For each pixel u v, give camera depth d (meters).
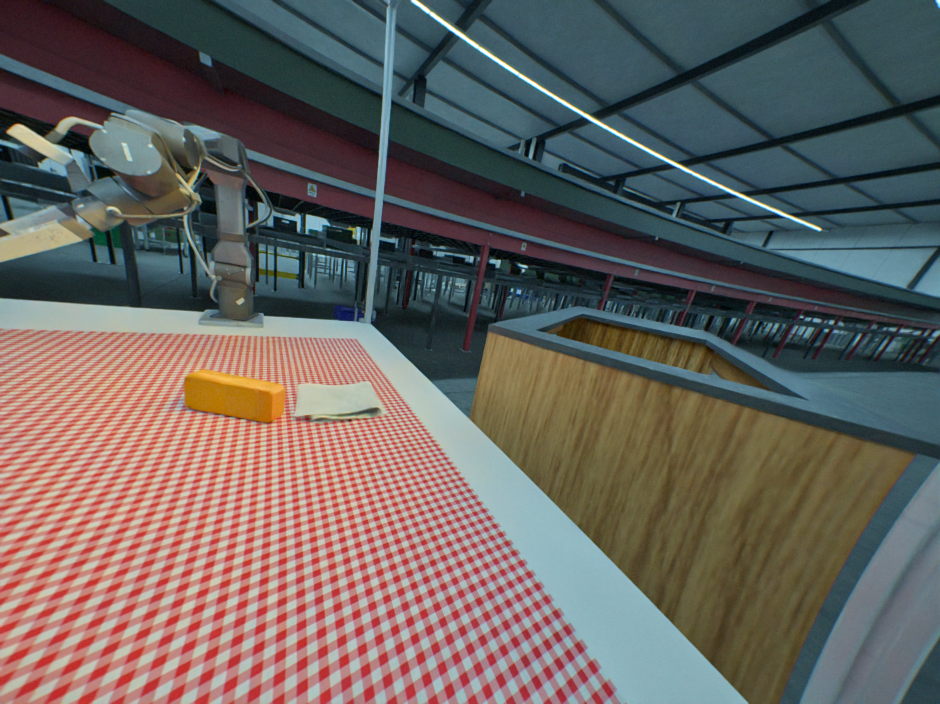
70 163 0.477
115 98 2.007
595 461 0.549
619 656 0.277
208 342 0.732
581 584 0.324
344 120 2.144
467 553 0.326
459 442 0.514
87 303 3.041
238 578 0.276
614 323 1.162
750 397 0.439
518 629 0.274
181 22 1.758
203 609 0.256
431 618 0.268
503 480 0.444
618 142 11.647
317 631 0.250
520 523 0.377
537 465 0.603
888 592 0.211
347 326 1.079
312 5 8.295
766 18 6.686
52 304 0.807
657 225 3.999
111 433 0.417
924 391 7.028
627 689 0.260
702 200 15.883
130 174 0.463
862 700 0.222
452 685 0.236
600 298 4.635
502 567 0.320
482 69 8.922
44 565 0.279
